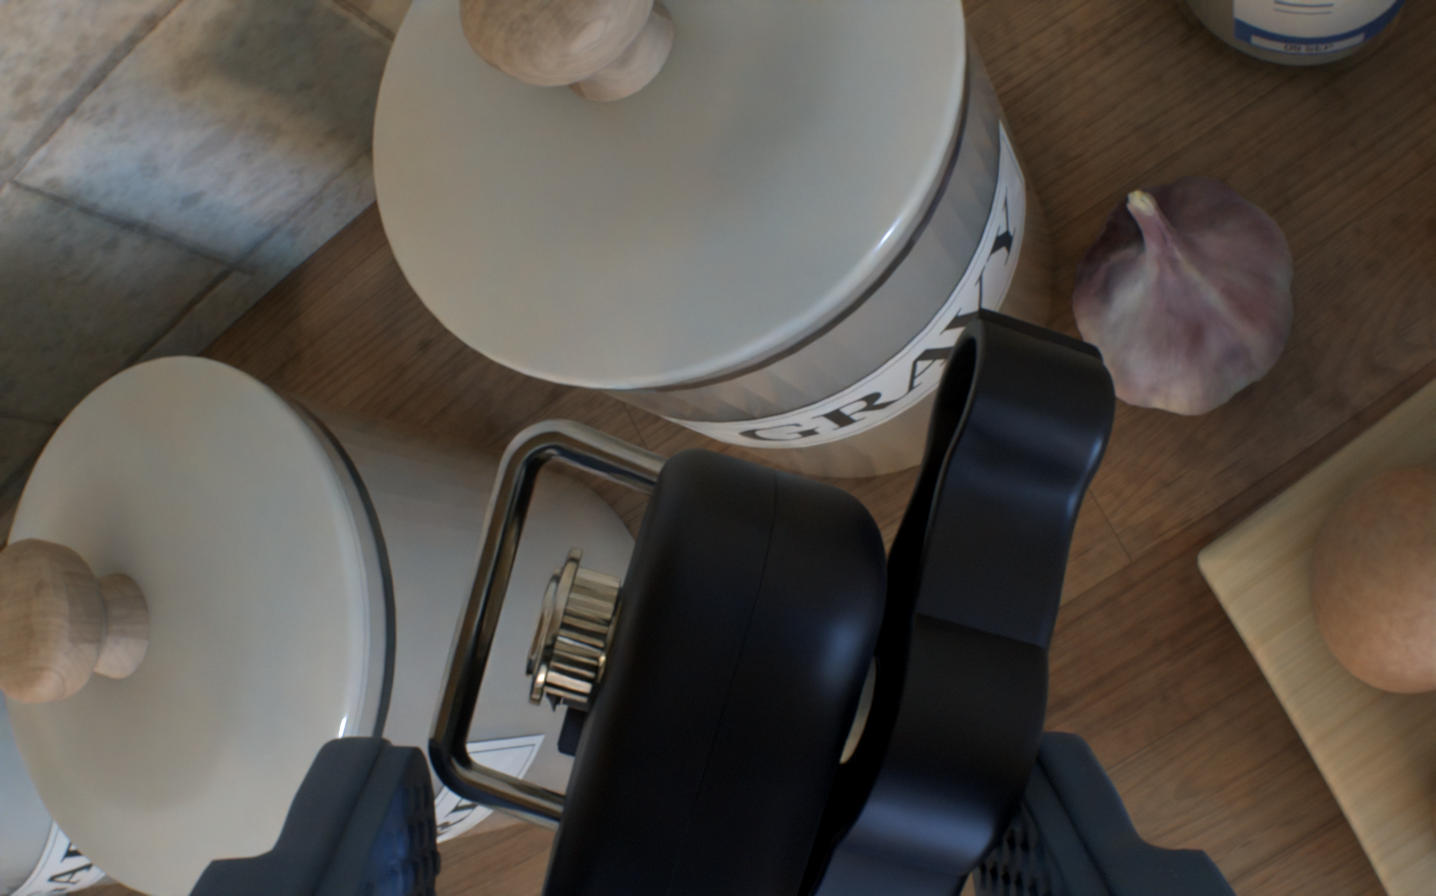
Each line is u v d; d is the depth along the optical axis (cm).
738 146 18.7
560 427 11.6
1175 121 30.2
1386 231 27.6
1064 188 31.2
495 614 11.8
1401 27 27.9
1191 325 25.7
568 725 13.1
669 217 19.1
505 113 20.5
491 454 31.3
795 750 10.0
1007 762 10.3
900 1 18.4
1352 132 28.2
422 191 21.4
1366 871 25.8
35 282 35.2
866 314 20.4
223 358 42.1
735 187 18.7
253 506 21.9
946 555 10.9
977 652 10.6
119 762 22.3
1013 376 10.8
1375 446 22.7
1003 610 10.8
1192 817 27.8
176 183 35.0
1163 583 28.9
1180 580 28.8
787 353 20.2
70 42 27.9
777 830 10.0
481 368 37.5
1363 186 28.0
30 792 29.5
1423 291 27.1
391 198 22.0
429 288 21.4
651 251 19.2
